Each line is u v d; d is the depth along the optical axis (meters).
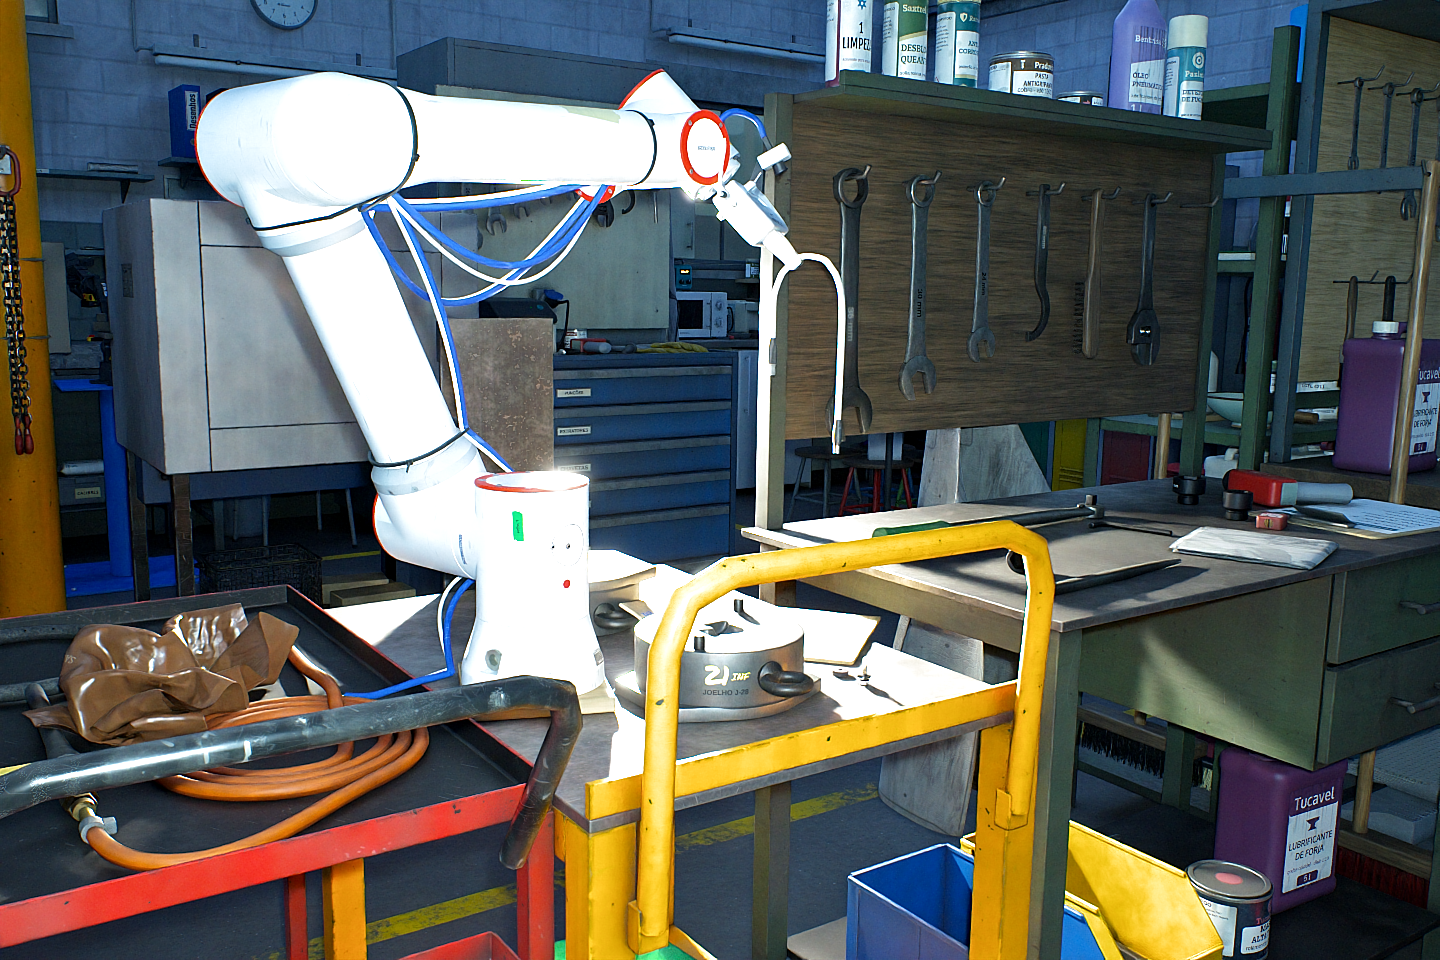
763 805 1.868
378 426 1.266
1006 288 2.038
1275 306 2.450
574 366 3.687
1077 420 6.574
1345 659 1.722
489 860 2.626
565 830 1.039
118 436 3.661
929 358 1.962
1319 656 1.729
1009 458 2.199
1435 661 1.875
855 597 1.660
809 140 1.769
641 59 7.118
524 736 1.184
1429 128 2.619
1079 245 2.124
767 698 1.245
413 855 2.643
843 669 1.389
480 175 1.154
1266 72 6.122
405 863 2.606
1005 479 2.207
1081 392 2.180
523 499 1.215
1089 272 2.095
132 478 3.692
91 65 5.562
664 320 4.322
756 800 1.882
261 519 5.876
